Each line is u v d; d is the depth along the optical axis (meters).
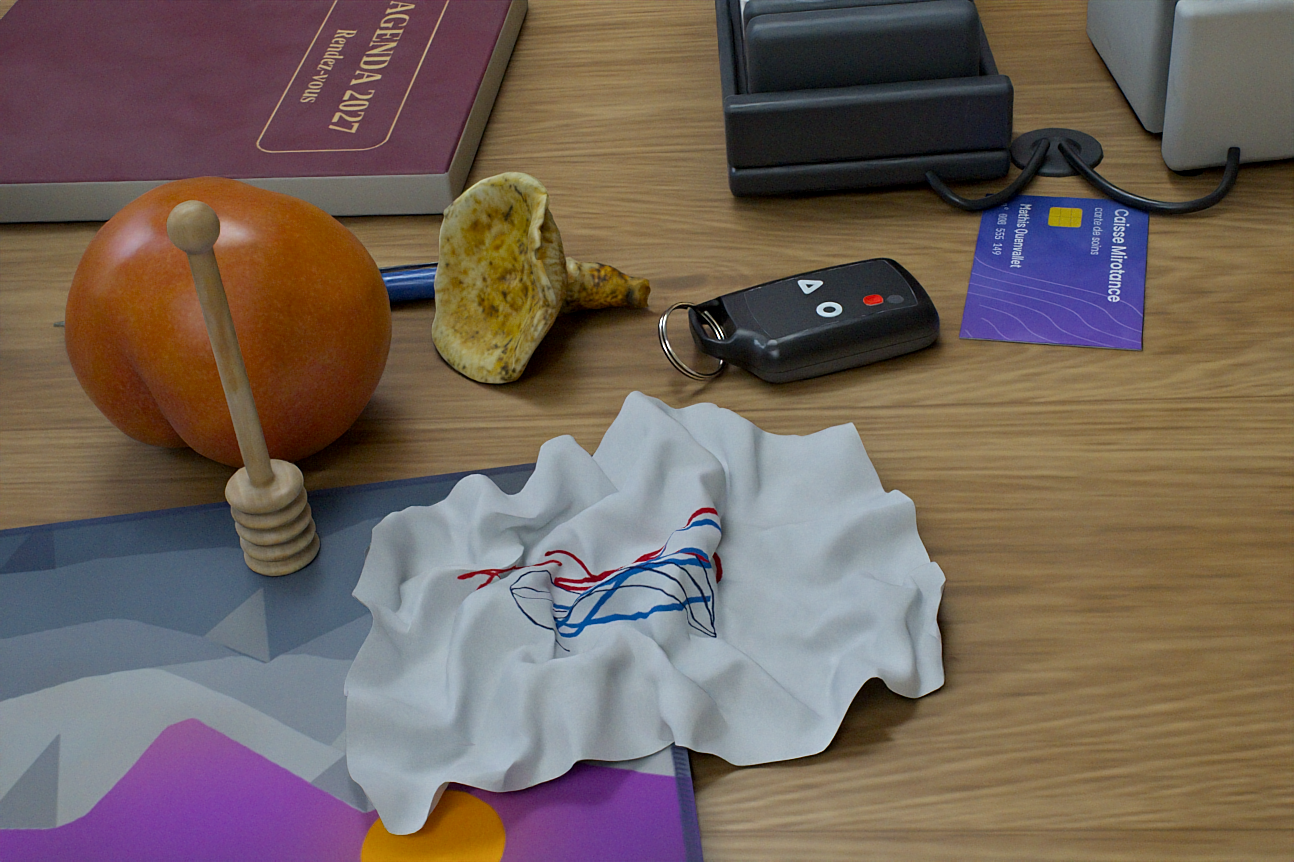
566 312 0.572
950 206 0.610
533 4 0.767
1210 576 0.458
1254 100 0.591
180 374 0.480
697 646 0.442
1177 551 0.466
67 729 0.442
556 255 0.539
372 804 0.402
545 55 0.727
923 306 0.539
